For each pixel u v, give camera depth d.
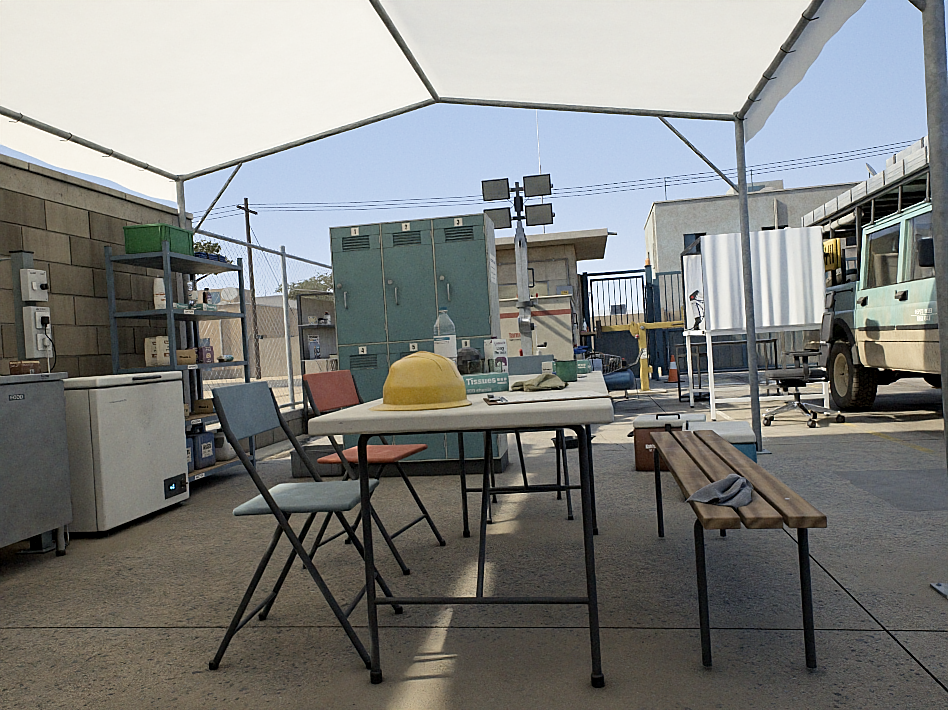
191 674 2.082
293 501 2.150
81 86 4.043
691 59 4.185
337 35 4.177
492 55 4.455
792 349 13.673
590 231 11.208
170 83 4.181
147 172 5.524
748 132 5.076
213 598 2.734
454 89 5.307
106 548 3.604
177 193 5.849
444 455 5.009
